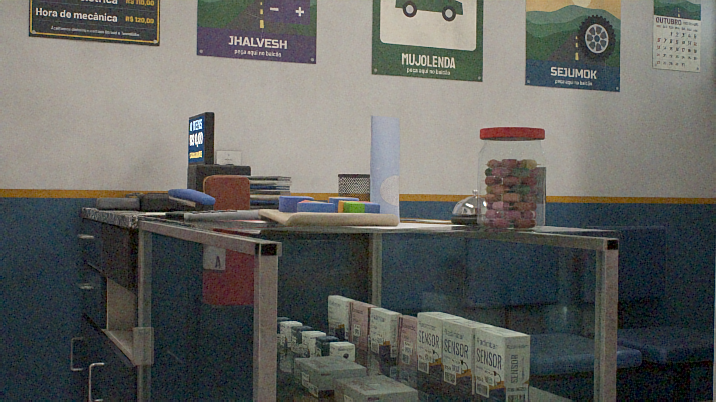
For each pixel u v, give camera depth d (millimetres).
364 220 1314
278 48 3043
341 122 3143
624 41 3642
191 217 1621
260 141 3024
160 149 2888
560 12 3509
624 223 3653
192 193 1830
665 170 3738
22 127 2718
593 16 3574
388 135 1694
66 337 2777
